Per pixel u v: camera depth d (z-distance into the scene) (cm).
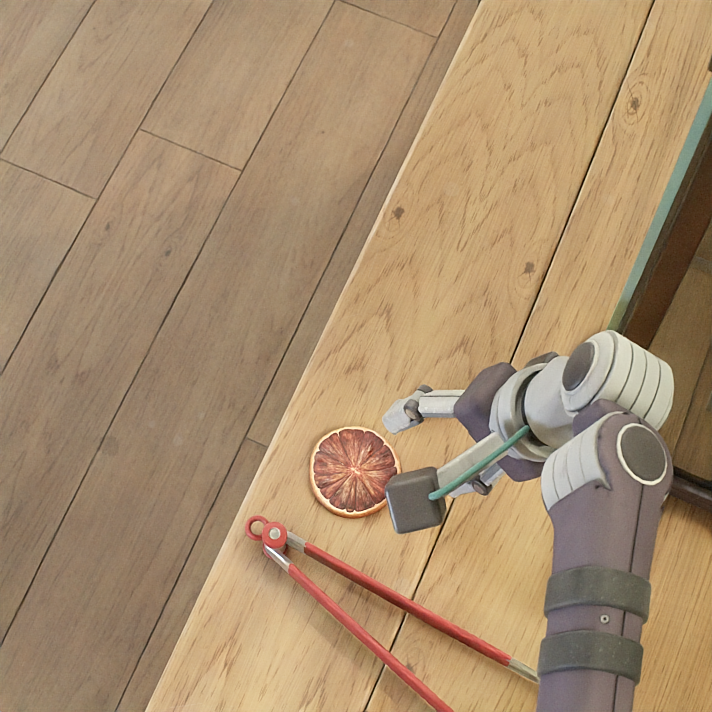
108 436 191.2
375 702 87.7
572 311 98.6
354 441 93.9
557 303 98.8
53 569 183.7
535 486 93.6
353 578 89.1
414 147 103.2
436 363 96.7
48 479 188.5
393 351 96.9
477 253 100.1
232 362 196.2
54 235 202.6
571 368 65.1
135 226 203.7
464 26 219.6
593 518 59.9
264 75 214.5
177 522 187.0
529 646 89.4
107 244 202.4
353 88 214.2
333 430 94.5
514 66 106.4
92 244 202.3
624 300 75.7
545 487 63.2
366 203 206.6
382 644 89.1
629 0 109.4
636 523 59.8
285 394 194.7
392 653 88.9
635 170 103.3
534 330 98.0
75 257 201.4
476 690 88.2
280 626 89.3
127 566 184.4
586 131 104.4
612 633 58.0
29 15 217.5
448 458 94.1
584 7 108.9
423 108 213.3
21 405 192.4
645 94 106.0
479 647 87.2
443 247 100.1
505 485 93.5
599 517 59.7
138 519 186.9
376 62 216.3
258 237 203.8
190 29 217.3
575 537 60.4
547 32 107.8
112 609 182.1
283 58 215.8
